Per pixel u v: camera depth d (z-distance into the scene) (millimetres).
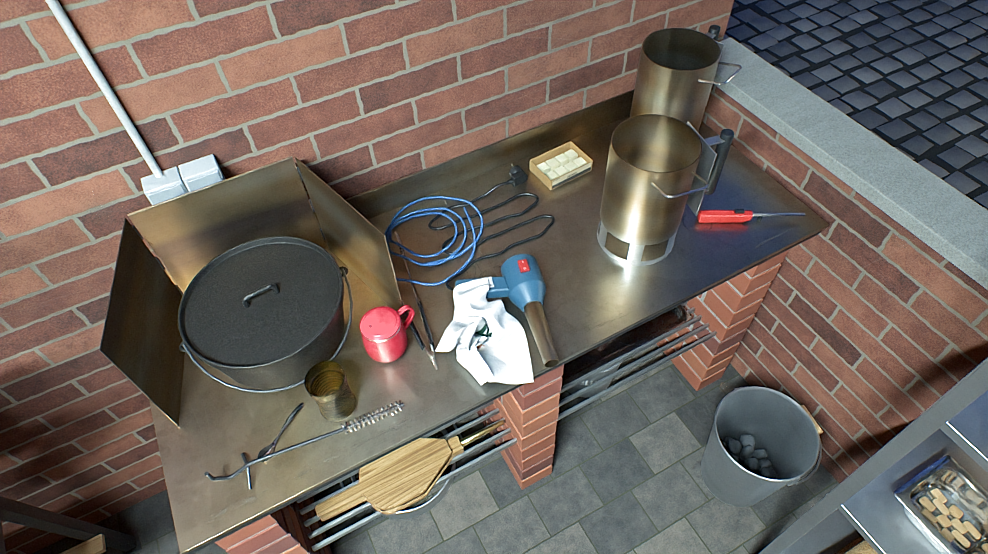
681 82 1485
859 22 3692
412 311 1335
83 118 1123
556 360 1285
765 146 1695
